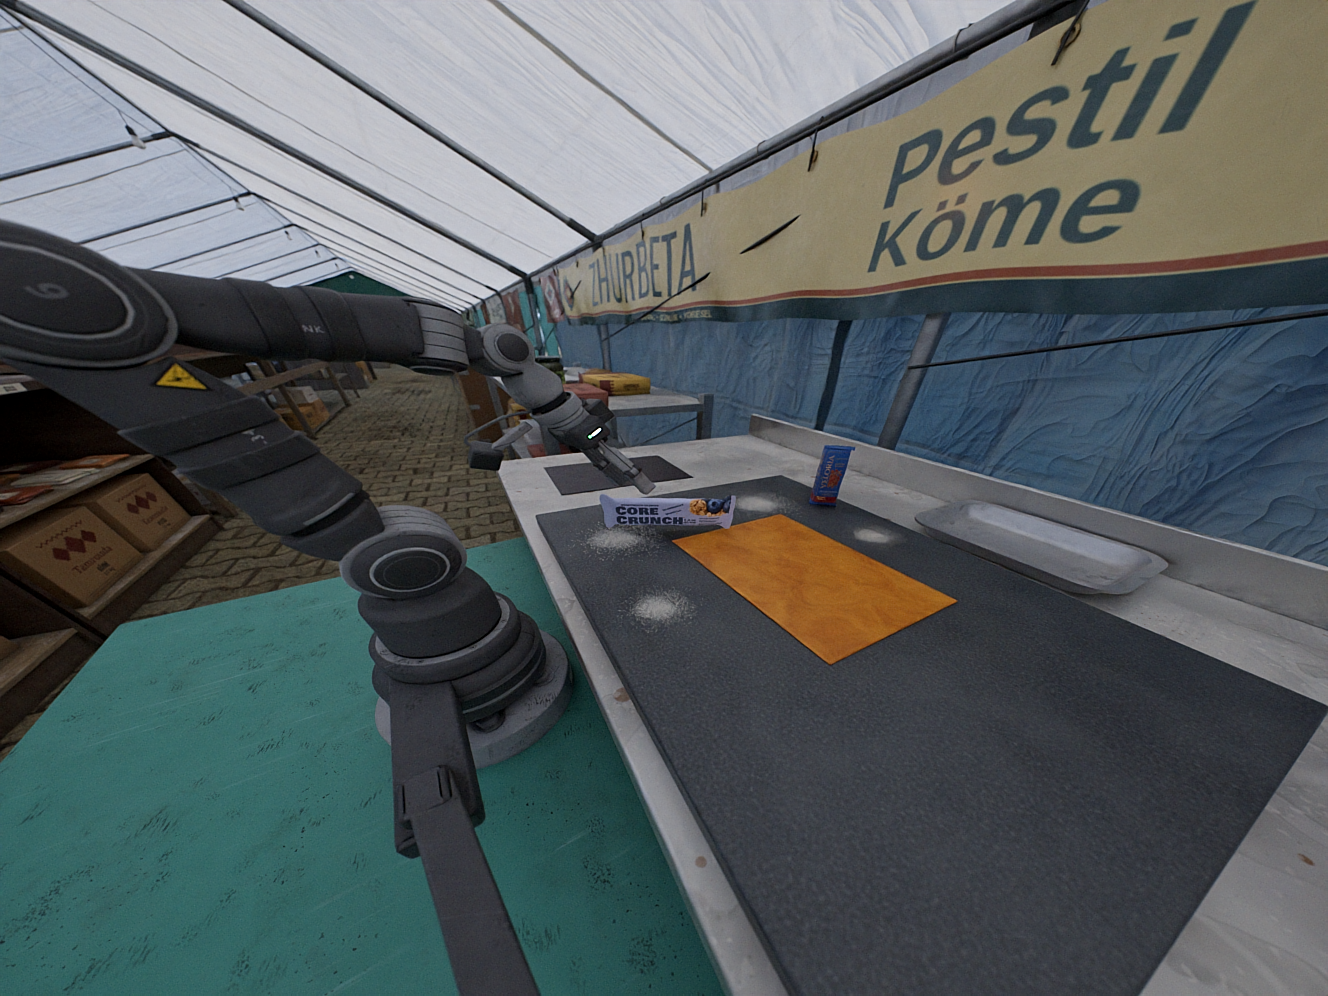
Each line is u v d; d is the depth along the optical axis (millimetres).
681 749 237
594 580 396
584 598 369
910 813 207
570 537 478
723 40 772
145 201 4140
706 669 294
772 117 909
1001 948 162
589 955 243
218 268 6990
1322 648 352
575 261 2265
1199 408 579
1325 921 186
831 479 545
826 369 1114
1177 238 491
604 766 349
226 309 180
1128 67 473
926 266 718
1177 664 305
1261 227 442
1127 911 173
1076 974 156
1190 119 454
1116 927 168
